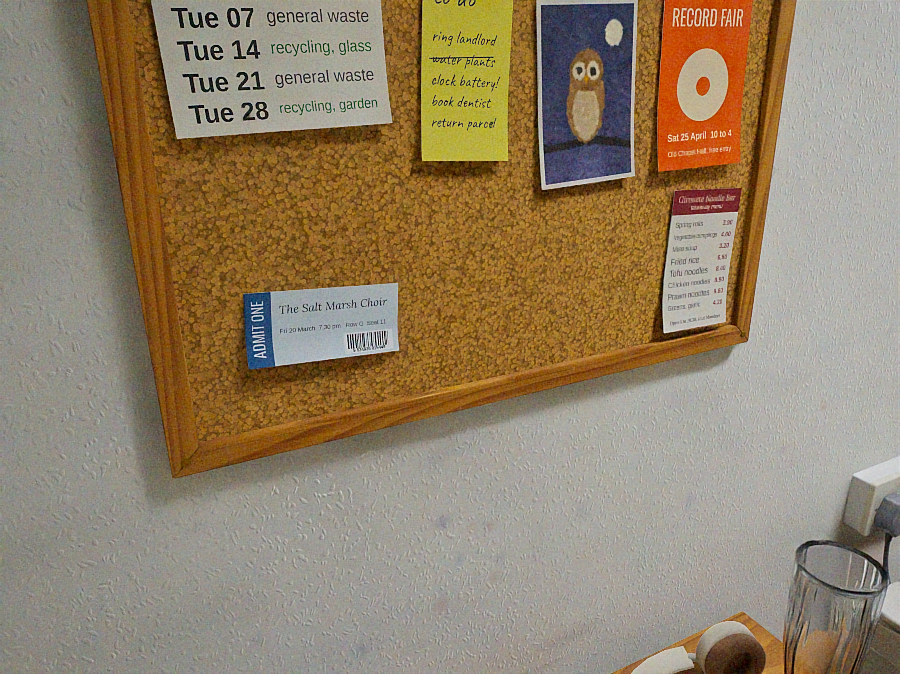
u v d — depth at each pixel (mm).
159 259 439
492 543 672
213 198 449
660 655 768
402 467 595
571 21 527
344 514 582
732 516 848
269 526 552
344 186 487
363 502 587
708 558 851
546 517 696
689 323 680
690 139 615
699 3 578
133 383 470
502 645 724
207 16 414
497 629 713
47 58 393
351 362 532
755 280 710
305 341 505
